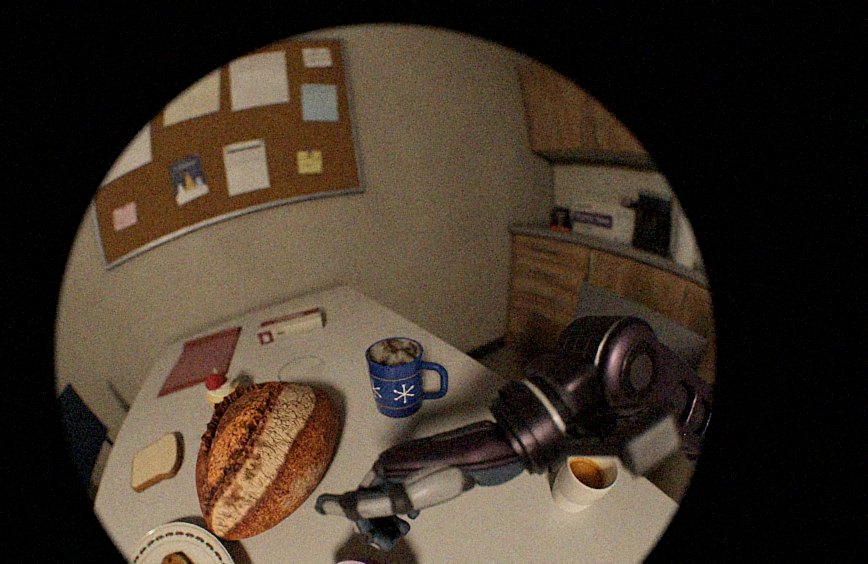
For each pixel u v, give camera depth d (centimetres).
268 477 21.9
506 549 18.4
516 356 171.1
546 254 125.0
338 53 53.8
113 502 21.1
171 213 60.2
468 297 145.0
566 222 132.0
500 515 21.7
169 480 27.3
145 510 21.8
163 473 26.9
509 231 138.8
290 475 23.1
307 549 20.7
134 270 61.1
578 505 17.9
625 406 8.5
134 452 31.4
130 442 33.6
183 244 68.3
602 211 85.1
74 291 46.7
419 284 124.9
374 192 94.1
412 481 12.8
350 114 72.0
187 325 80.8
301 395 31.5
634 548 12.6
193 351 65.9
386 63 63.9
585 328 13.0
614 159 84.6
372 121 77.9
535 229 121.2
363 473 29.1
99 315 57.5
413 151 91.8
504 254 144.8
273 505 21.3
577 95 66.5
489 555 18.3
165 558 15.9
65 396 37.2
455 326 149.8
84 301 51.2
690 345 27.7
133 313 66.5
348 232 97.4
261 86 51.3
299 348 59.3
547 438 11.1
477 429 13.7
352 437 34.4
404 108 79.5
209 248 74.2
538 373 13.6
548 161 129.1
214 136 54.6
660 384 9.7
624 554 12.7
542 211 146.3
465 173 107.8
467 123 94.0
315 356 55.1
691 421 9.3
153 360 77.4
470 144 100.8
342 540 21.7
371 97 71.7
